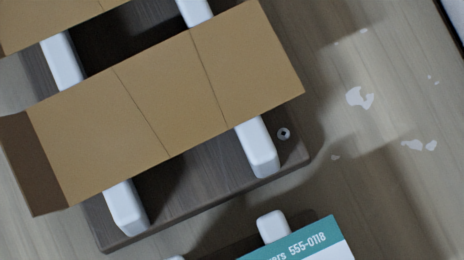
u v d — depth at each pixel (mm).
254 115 571
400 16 620
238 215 604
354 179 603
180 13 618
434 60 614
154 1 621
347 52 618
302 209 602
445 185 599
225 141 601
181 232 605
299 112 613
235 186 595
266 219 560
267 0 628
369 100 612
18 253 609
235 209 605
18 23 591
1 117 573
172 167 600
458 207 596
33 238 610
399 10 621
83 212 600
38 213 559
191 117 573
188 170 599
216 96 575
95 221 597
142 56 582
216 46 580
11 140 570
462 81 610
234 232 602
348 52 618
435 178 600
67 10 591
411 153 604
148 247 604
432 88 610
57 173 573
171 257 560
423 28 618
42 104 581
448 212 596
